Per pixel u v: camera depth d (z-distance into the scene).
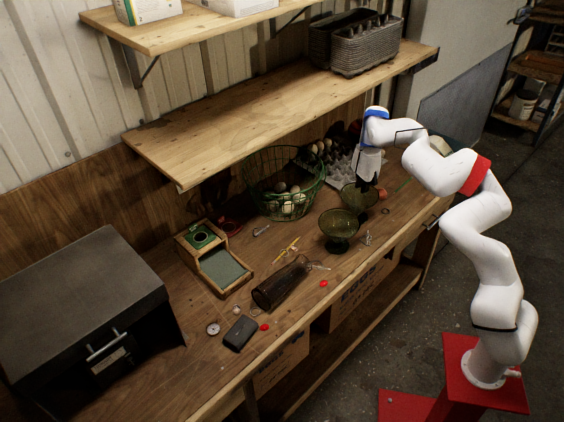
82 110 1.051
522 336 0.929
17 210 1.017
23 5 0.841
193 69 1.234
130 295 0.899
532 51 3.442
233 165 1.515
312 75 1.401
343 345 1.828
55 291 0.910
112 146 1.131
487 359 1.079
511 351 0.913
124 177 1.199
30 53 0.900
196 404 1.010
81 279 0.935
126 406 1.009
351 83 1.349
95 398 1.024
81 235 1.186
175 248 1.410
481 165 0.939
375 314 1.946
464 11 2.058
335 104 1.253
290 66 1.462
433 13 1.845
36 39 0.886
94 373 0.988
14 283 0.929
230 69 1.331
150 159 1.044
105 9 0.929
